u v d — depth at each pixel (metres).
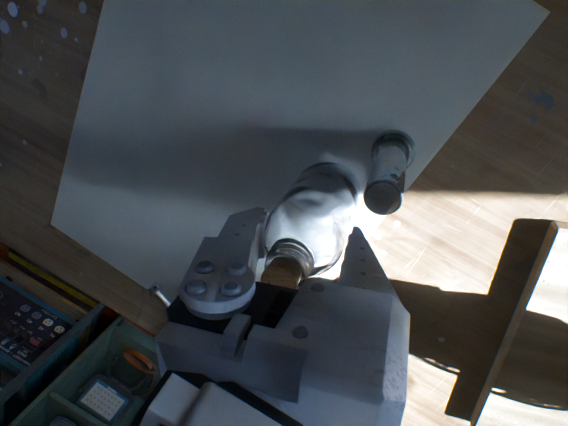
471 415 0.289
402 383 0.097
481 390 0.280
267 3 0.213
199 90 0.245
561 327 0.231
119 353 1.662
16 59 0.277
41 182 0.320
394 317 0.113
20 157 0.315
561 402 0.252
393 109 0.217
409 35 0.200
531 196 0.217
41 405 1.314
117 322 1.626
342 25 0.207
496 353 0.264
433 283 0.256
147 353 1.607
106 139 0.280
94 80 0.263
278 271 0.158
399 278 0.262
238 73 0.233
